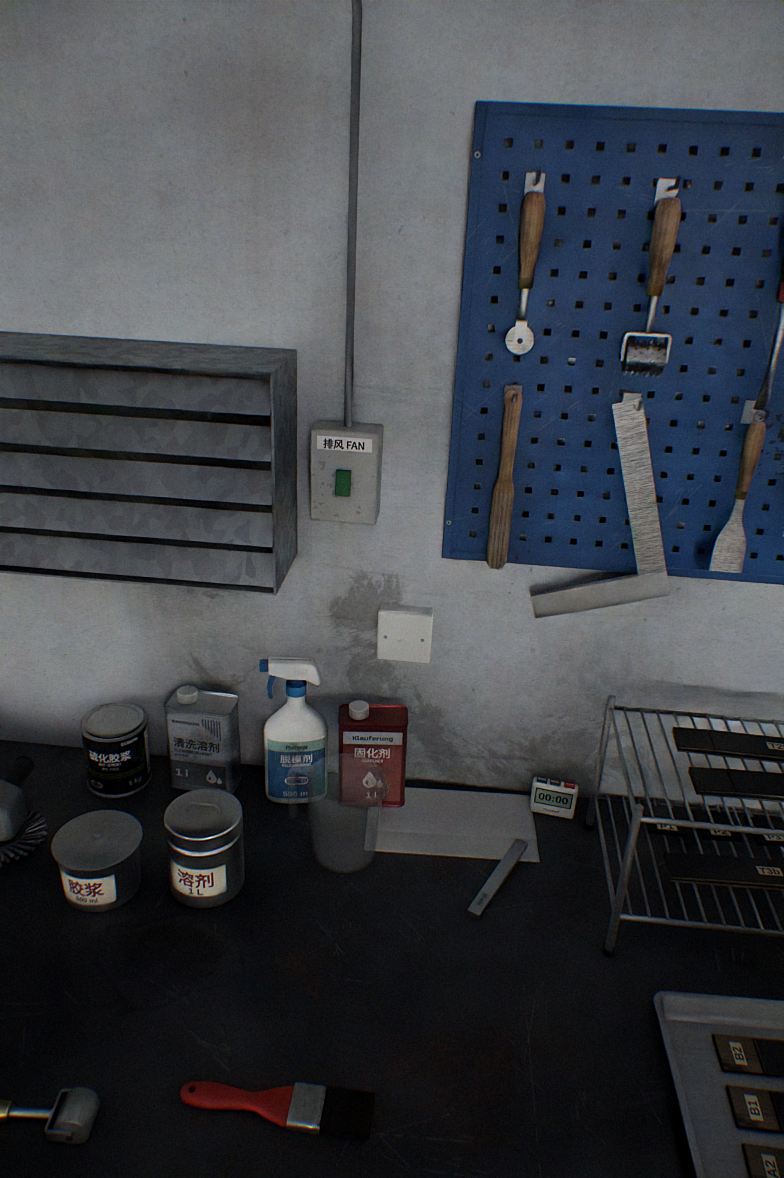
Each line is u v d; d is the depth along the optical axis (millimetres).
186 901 1262
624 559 1317
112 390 1150
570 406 1227
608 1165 959
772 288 1135
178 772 1487
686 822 1111
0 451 1222
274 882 1316
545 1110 1012
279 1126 983
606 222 1122
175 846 1230
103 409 1303
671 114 1062
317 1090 1006
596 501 1283
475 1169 949
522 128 1086
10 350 1164
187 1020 1099
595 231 1128
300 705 1411
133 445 1173
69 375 1157
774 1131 994
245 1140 967
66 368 1159
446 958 1202
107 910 1251
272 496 1185
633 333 1134
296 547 1378
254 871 1335
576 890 1327
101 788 1469
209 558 1251
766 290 1137
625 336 1136
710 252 1124
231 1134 973
